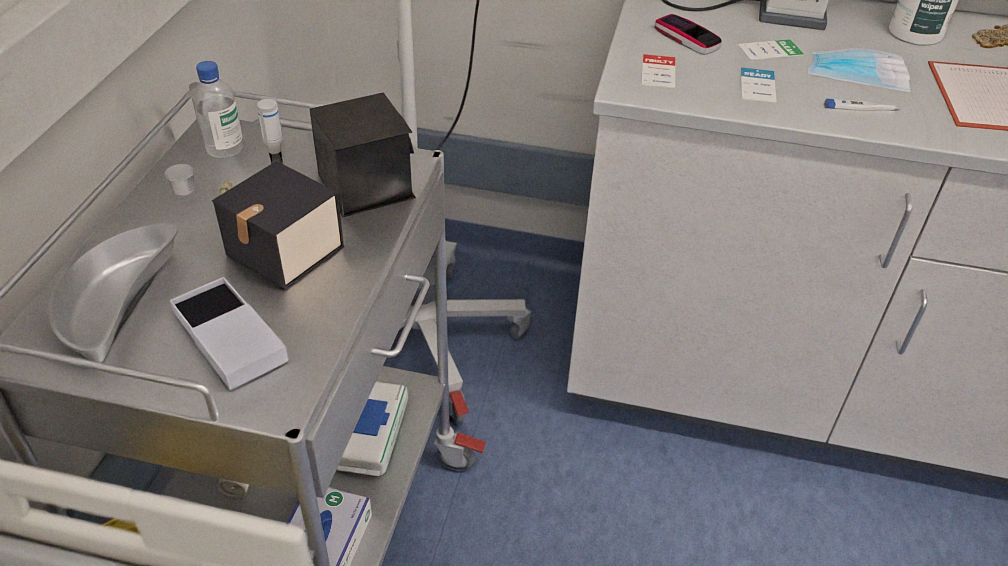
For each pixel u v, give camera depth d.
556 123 2.287
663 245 1.759
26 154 1.266
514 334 2.341
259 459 1.132
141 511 0.747
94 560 0.808
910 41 1.745
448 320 2.424
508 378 2.279
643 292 1.853
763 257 1.723
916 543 1.967
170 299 1.215
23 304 1.315
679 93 1.589
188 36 1.623
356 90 2.359
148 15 1.387
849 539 1.969
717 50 1.709
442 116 2.352
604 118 1.599
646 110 1.555
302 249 1.232
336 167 1.293
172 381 1.033
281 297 1.224
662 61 1.668
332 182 1.349
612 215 1.738
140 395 1.092
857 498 2.047
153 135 1.400
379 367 1.317
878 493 2.059
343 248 1.303
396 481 1.688
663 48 1.708
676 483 2.062
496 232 2.573
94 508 0.763
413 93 1.840
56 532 0.812
